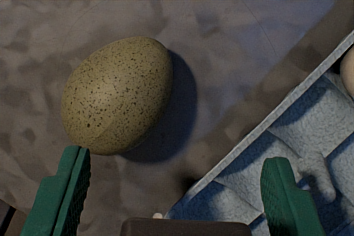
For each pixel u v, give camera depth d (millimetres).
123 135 253
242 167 321
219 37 287
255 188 314
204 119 312
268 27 283
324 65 256
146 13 280
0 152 326
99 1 277
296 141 295
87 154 201
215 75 298
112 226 354
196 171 331
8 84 302
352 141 314
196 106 308
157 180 334
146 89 249
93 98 246
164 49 260
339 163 319
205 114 311
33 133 318
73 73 261
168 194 340
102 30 285
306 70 296
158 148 323
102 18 282
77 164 188
